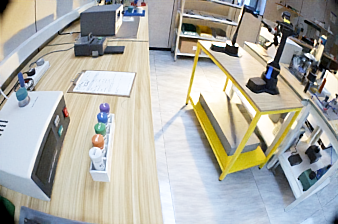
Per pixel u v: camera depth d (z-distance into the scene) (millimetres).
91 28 959
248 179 1397
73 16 1194
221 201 1223
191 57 3181
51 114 326
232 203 1211
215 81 2618
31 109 318
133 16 1509
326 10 2736
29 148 243
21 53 582
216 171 1443
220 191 1293
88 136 433
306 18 2954
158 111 1937
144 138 461
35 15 682
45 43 898
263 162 1397
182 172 1403
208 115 1713
